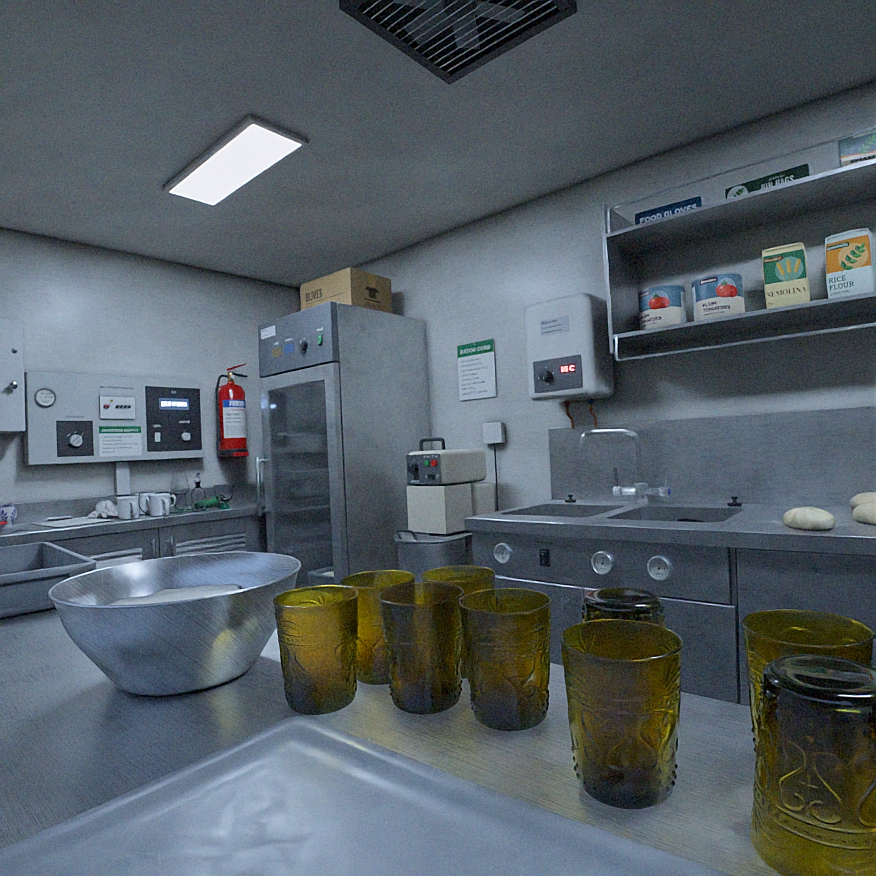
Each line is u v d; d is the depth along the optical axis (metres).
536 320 2.099
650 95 1.637
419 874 0.280
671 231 1.820
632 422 2.075
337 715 0.488
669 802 0.341
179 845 0.306
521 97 1.633
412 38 1.363
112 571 0.660
